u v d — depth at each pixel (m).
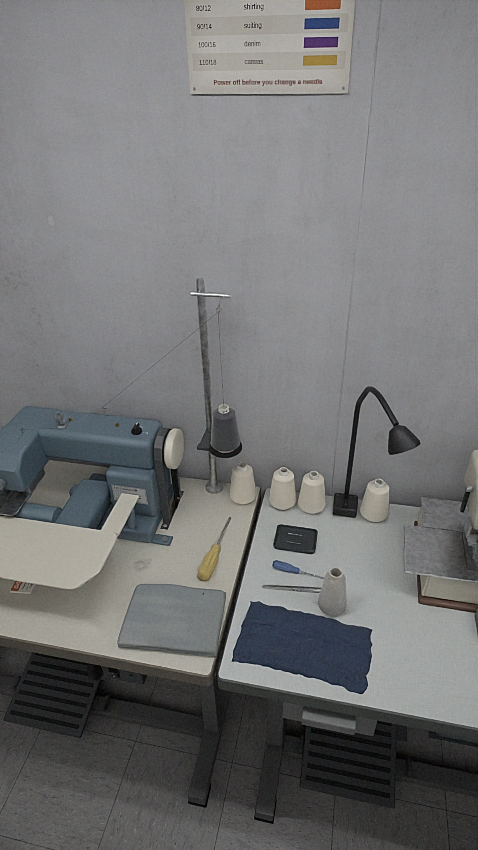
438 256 1.065
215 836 1.482
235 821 1.509
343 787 1.516
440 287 1.099
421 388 1.239
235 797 1.556
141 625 1.116
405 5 0.856
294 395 1.321
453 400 1.240
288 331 1.226
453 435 1.294
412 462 1.364
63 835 1.492
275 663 1.070
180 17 0.926
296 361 1.266
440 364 1.196
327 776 1.538
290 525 1.352
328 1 0.870
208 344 1.288
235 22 0.911
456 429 1.282
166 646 1.082
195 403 1.398
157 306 1.258
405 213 1.032
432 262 1.074
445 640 1.104
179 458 1.307
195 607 1.147
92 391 1.446
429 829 1.485
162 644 1.084
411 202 1.019
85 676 1.759
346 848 1.455
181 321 1.268
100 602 1.195
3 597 1.211
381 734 1.592
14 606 1.191
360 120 0.959
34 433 1.283
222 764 1.627
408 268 1.090
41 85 1.034
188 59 0.956
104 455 1.285
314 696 1.018
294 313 1.197
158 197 1.112
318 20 0.886
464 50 0.873
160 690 1.812
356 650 1.089
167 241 1.162
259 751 1.653
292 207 1.068
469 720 0.977
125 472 1.283
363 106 0.946
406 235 1.055
